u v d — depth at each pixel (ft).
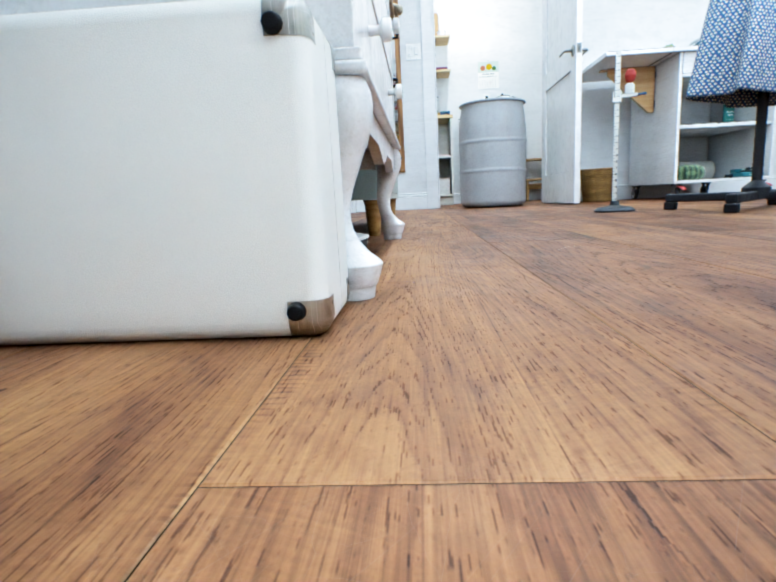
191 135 1.156
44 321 1.259
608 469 0.600
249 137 1.150
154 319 1.242
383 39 2.106
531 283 1.829
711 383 0.840
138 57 1.131
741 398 0.777
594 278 1.866
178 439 0.734
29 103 1.163
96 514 0.561
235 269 1.208
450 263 2.469
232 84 1.131
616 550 0.466
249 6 1.101
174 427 0.775
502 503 0.545
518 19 17.146
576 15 9.639
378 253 3.080
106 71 1.140
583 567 0.447
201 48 1.120
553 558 0.460
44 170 1.189
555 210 8.111
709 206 6.889
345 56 1.526
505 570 0.448
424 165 13.027
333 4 1.520
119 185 1.186
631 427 0.701
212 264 1.209
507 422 0.735
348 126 1.557
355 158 1.627
